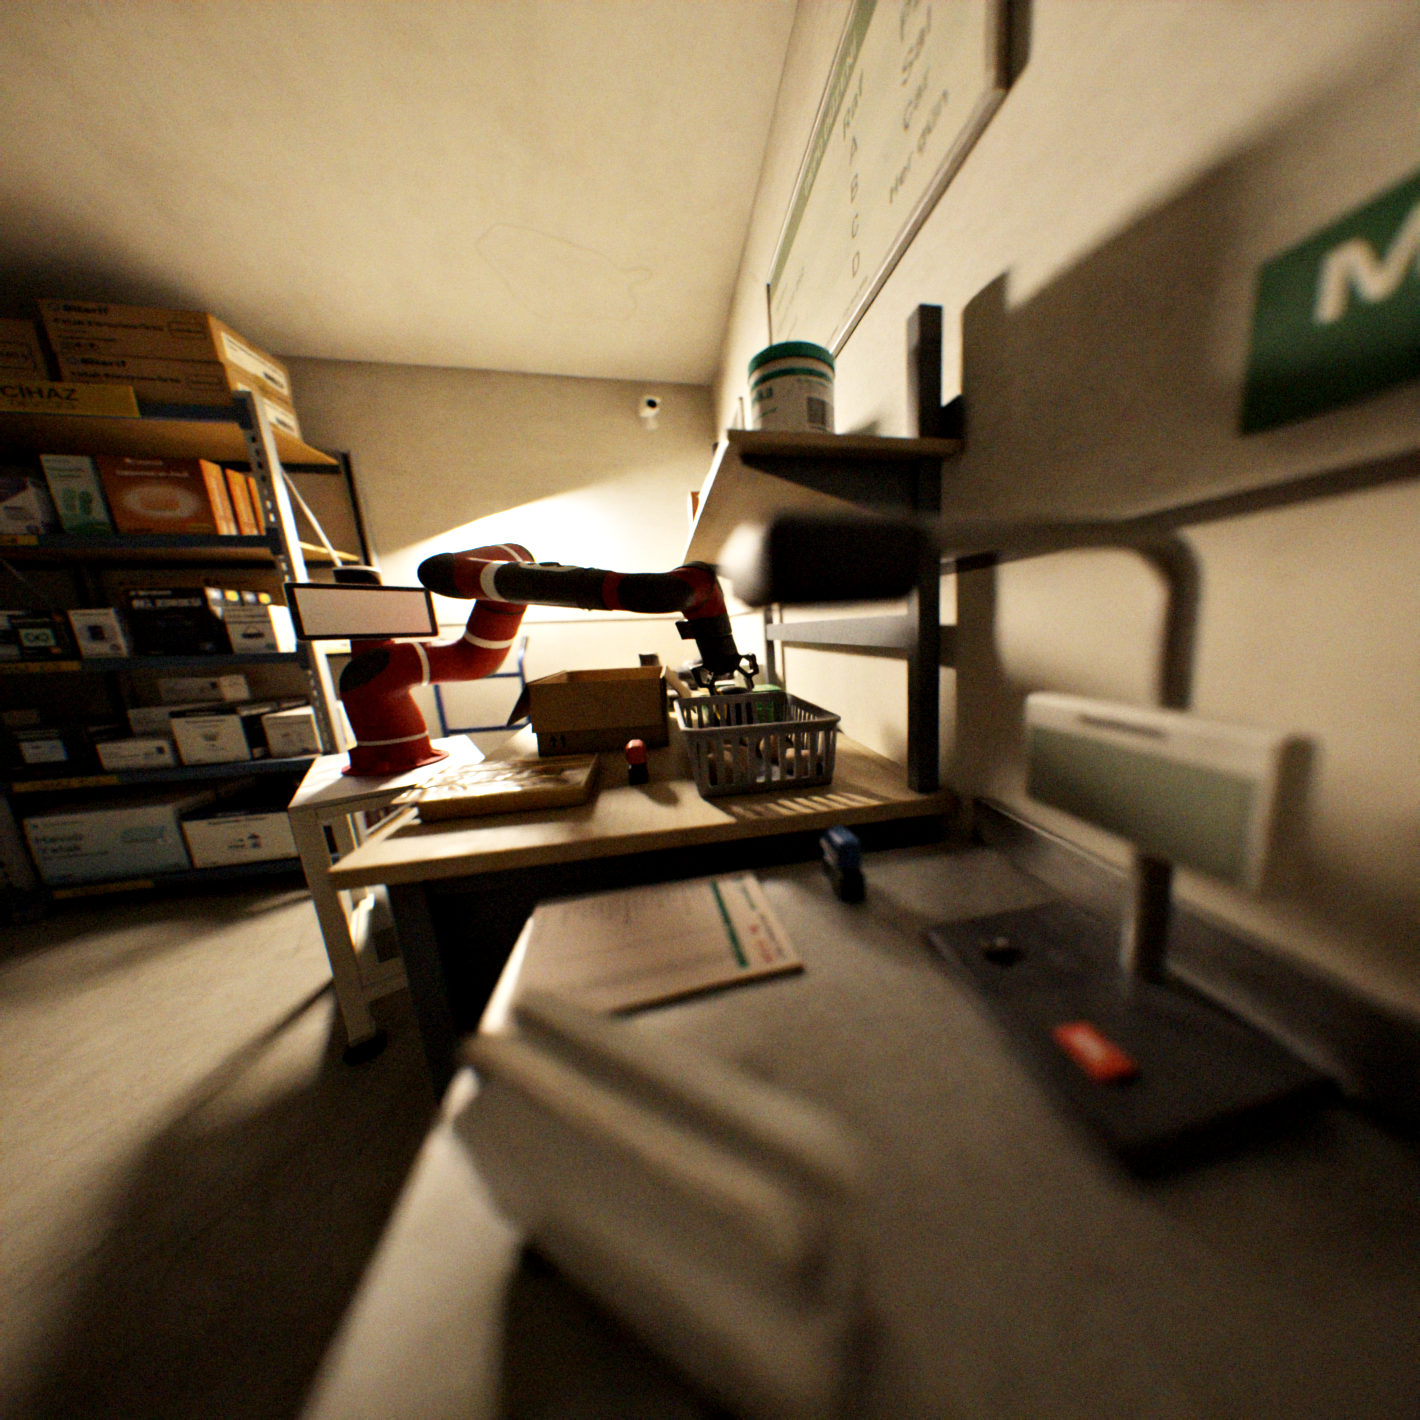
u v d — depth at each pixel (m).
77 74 0.893
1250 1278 0.180
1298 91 0.245
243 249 1.299
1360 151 0.227
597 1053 0.185
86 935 1.421
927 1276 0.184
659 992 0.329
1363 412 0.234
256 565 1.840
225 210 1.181
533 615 2.117
